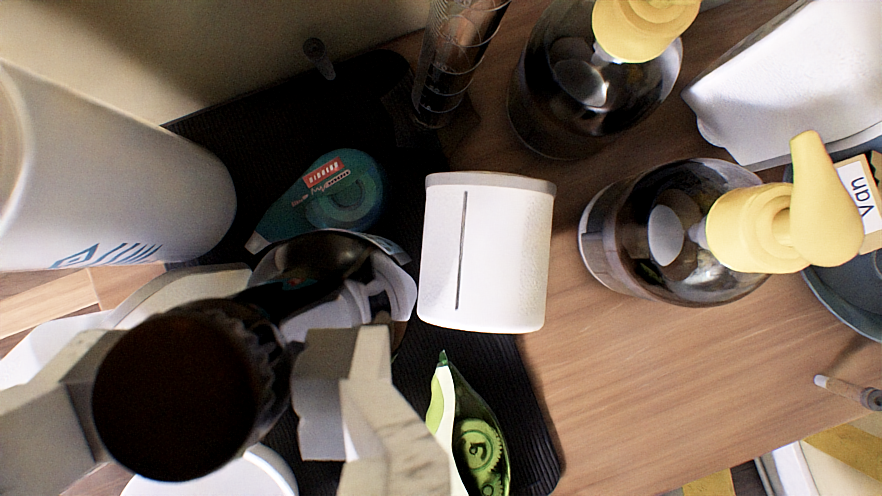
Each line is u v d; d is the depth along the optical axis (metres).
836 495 0.950
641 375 0.305
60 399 0.084
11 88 0.142
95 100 0.190
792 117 0.221
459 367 0.301
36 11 0.182
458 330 0.302
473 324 0.181
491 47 0.309
